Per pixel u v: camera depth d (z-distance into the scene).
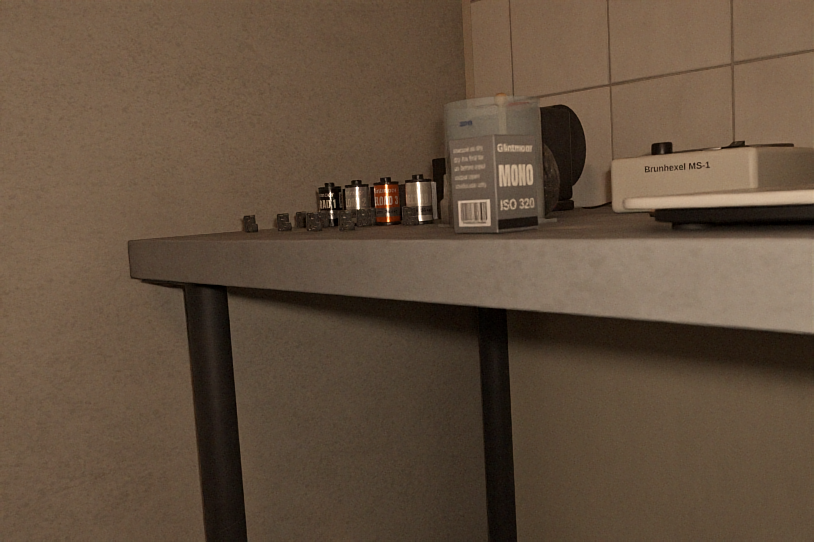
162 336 0.787
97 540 0.745
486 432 1.051
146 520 0.780
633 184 0.656
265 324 0.876
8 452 0.685
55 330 0.711
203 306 0.715
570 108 0.884
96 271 0.737
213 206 0.825
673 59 0.873
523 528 1.124
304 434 0.920
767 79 0.800
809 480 0.819
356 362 0.976
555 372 1.050
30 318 0.695
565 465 1.055
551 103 1.000
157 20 0.774
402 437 1.039
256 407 0.871
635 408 0.965
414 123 1.039
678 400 0.920
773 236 0.306
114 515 0.756
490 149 0.448
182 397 0.805
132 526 0.770
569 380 1.034
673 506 0.941
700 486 0.912
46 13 0.698
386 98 1.001
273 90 0.875
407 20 1.024
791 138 0.790
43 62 0.697
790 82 0.784
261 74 0.863
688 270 0.323
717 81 0.839
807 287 0.289
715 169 0.603
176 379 0.799
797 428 0.822
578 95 0.969
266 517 0.885
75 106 0.718
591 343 1.002
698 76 0.854
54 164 0.706
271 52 0.872
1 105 0.673
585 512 1.039
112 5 0.741
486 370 1.037
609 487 1.006
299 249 0.528
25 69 0.686
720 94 0.838
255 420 0.870
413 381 1.051
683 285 0.325
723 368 0.875
